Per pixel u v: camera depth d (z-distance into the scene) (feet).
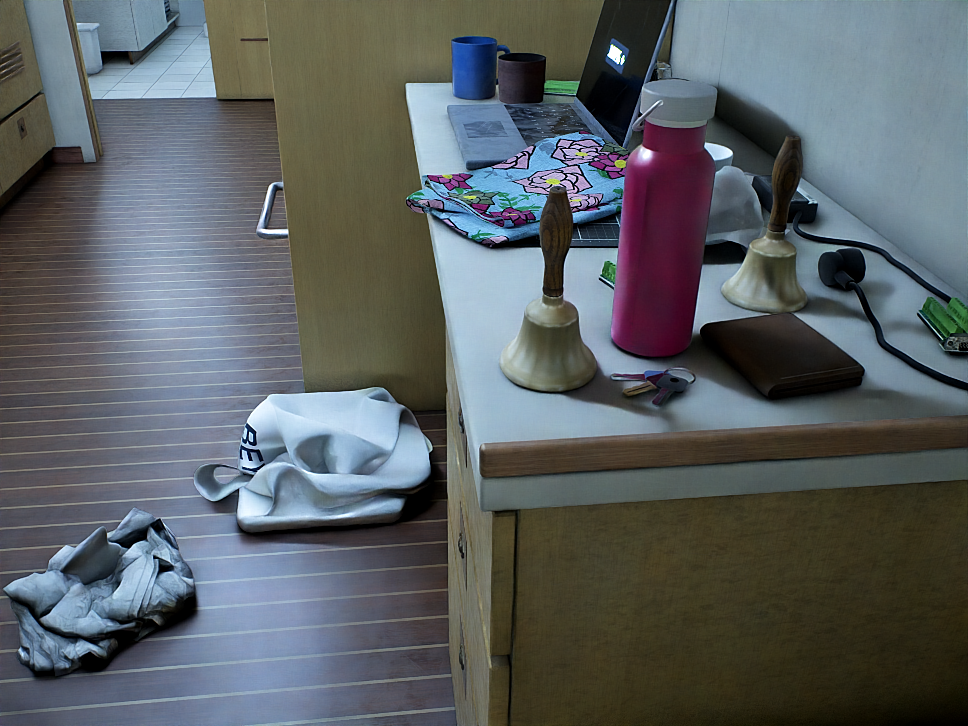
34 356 7.463
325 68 5.466
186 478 6.025
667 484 2.082
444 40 5.466
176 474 6.062
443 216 3.387
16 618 4.907
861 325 2.707
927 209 3.095
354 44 5.417
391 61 5.491
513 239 3.221
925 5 3.051
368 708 4.413
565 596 2.269
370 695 4.481
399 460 5.870
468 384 2.379
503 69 4.932
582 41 5.565
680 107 2.181
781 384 2.300
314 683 4.542
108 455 6.246
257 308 8.298
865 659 2.530
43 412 6.717
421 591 5.120
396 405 6.078
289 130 5.627
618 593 2.286
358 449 5.702
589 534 2.175
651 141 2.271
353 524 5.576
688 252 2.357
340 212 5.932
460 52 5.054
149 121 14.070
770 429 2.059
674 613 2.347
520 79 4.910
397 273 6.198
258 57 15.011
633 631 2.362
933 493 2.241
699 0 5.139
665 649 2.412
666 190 2.264
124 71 17.288
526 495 2.049
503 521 2.129
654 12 3.911
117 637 4.777
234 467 5.751
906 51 3.172
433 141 4.414
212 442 6.397
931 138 3.053
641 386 2.352
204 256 9.360
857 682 2.577
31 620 4.711
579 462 2.020
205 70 17.447
